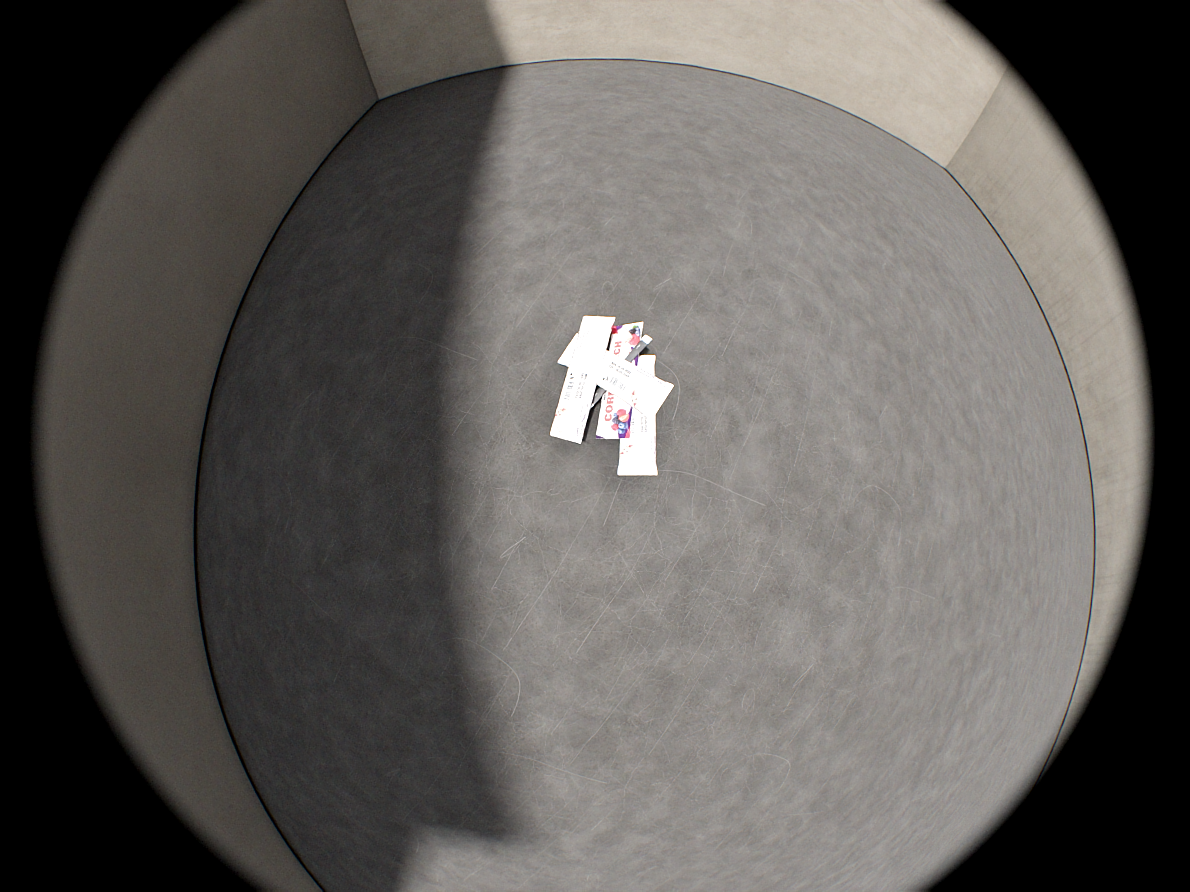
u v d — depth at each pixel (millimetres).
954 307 537
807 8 424
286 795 219
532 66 893
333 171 668
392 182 606
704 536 396
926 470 416
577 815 281
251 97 247
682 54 878
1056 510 367
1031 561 339
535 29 733
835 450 425
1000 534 372
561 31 759
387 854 211
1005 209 662
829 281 516
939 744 247
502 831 264
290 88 365
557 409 409
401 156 649
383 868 190
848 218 590
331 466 414
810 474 416
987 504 393
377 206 578
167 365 302
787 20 542
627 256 512
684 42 808
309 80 419
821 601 368
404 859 213
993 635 305
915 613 349
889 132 981
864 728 298
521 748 316
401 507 401
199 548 359
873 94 775
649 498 408
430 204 565
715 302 488
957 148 784
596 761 312
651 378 372
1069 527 339
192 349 371
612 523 400
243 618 335
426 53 727
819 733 306
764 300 494
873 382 458
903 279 542
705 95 787
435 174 603
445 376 451
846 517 398
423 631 358
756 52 788
